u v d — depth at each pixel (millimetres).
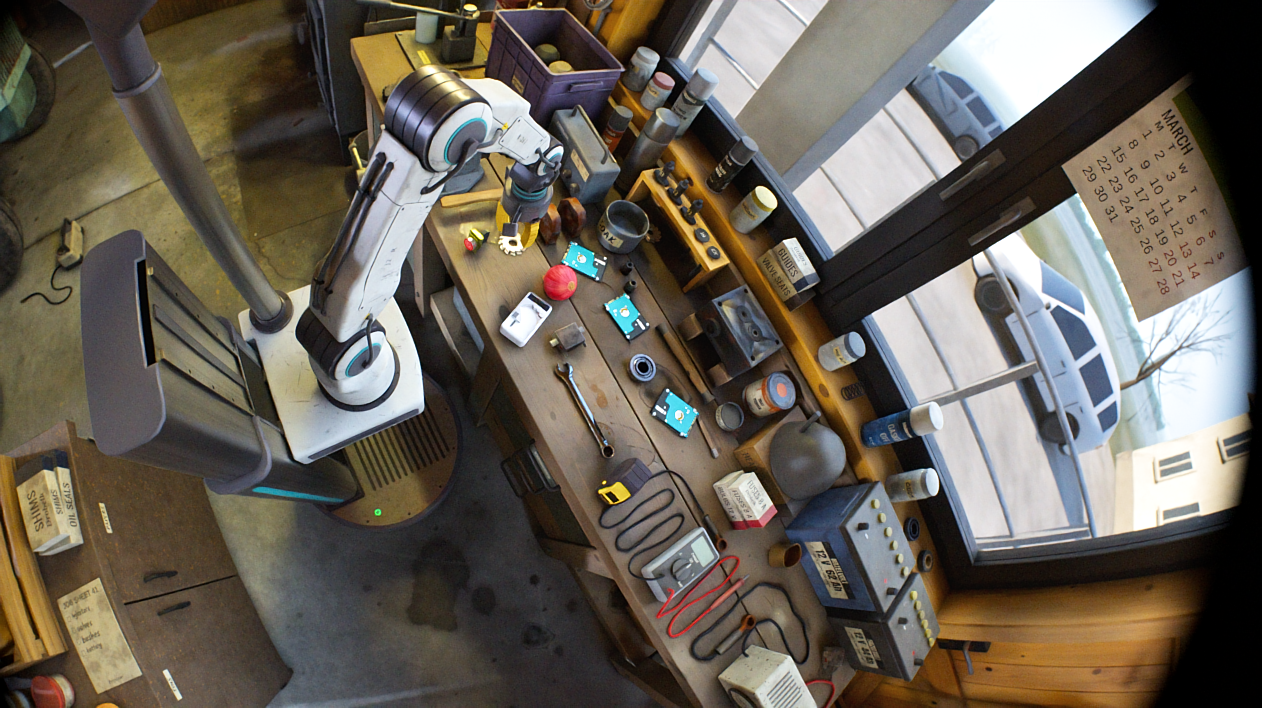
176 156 308
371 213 413
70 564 448
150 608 586
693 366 983
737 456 928
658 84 996
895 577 743
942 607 825
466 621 1351
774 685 639
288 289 1541
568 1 1244
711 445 919
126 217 1341
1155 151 258
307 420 647
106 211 1303
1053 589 580
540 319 878
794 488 830
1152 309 334
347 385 600
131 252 300
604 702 1375
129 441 254
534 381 846
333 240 1677
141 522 705
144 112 244
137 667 441
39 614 349
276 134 1745
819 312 1004
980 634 677
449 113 347
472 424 1617
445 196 917
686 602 781
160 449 290
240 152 1648
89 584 454
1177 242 269
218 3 1854
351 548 1314
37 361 999
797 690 647
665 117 887
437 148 365
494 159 1012
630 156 1007
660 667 1212
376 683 1164
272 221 1603
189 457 341
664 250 1081
